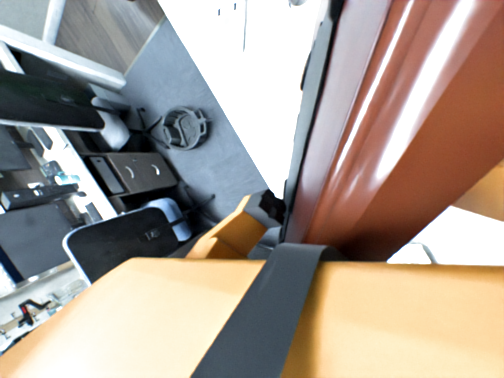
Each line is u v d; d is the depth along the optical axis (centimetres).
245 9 22.3
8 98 74.6
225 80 26.8
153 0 119.6
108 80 150.6
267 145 27.1
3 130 109.7
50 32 180.3
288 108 24.0
